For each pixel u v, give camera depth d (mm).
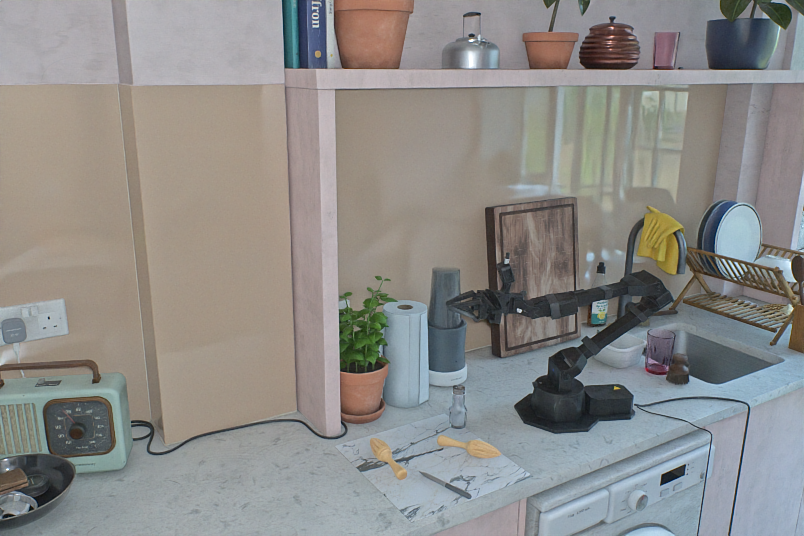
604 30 1991
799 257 2206
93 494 1473
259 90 1576
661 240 2245
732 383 2008
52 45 1471
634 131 2380
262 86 1577
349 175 1853
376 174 1895
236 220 1621
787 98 2526
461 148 2021
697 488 1853
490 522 1513
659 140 2457
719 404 1883
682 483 1773
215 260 1617
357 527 1374
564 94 2177
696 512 1880
